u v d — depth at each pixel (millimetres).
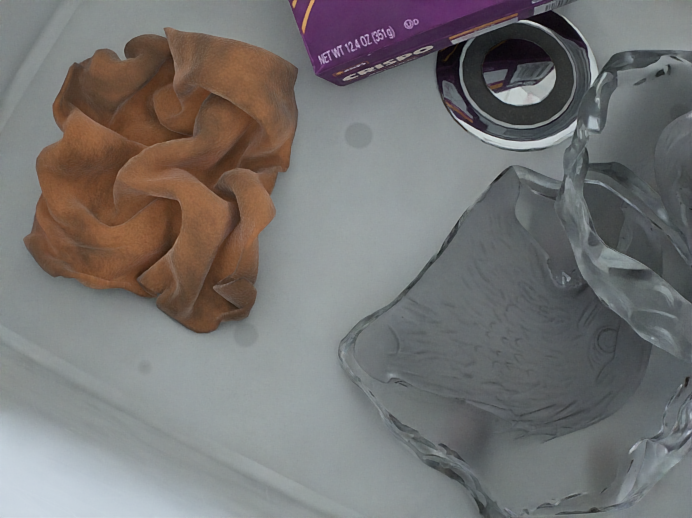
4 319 482
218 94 452
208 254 455
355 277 487
